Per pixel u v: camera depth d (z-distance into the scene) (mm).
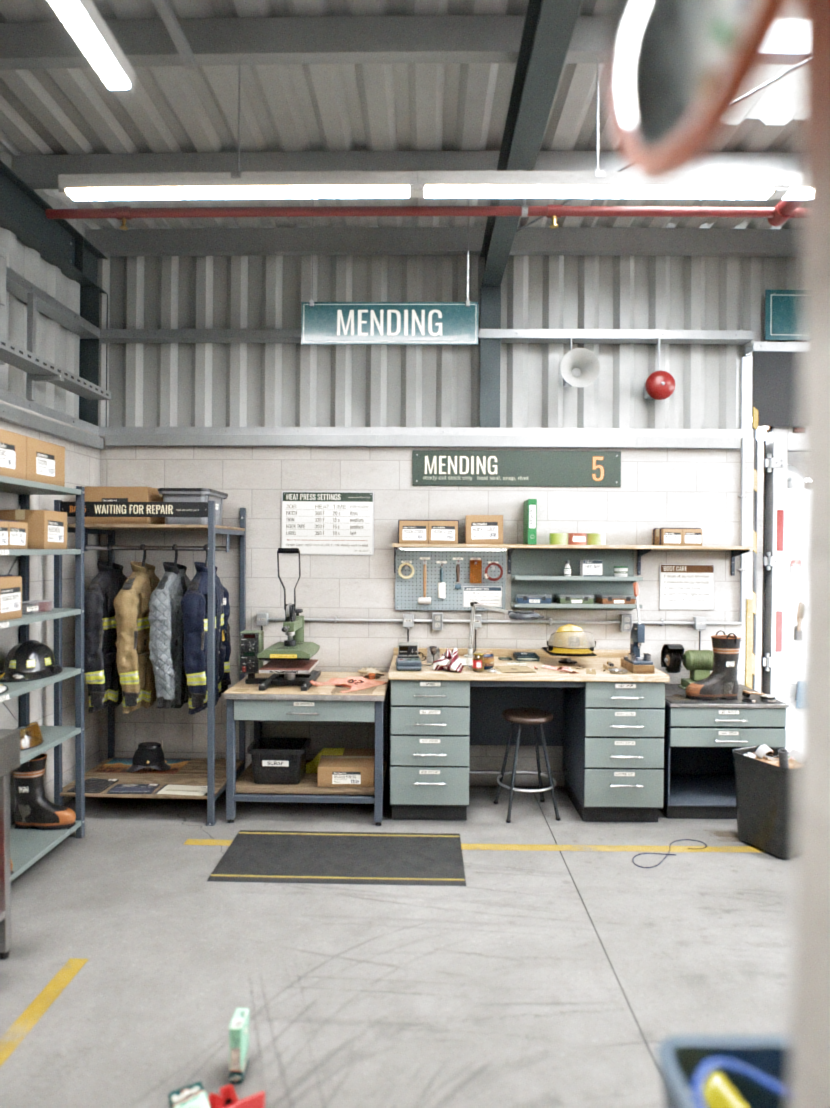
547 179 2834
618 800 4042
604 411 4866
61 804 4054
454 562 4696
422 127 3658
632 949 2779
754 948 2783
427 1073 2106
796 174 2815
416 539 4482
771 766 3611
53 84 3360
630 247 4778
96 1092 2011
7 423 3691
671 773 4680
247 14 2872
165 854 3620
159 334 4760
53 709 4178
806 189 526
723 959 2708
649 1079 2082
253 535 4744
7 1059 2135
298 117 3609
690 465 4685
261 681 4273
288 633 4253
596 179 2831
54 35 2903
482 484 4698
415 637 4729
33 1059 2138
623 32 499
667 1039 1032
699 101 442
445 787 4060
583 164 3857
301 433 4747
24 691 3255
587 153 3856
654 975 2606
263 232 4824
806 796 522
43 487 3409
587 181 2831
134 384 4891
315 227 4821
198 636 4083
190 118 3585
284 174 2854
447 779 4059
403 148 3912
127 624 4076
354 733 4742
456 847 3728
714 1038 1033
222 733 4759
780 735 4085
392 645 4732
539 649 4686
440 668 4139
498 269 4446
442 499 4718
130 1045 2210
